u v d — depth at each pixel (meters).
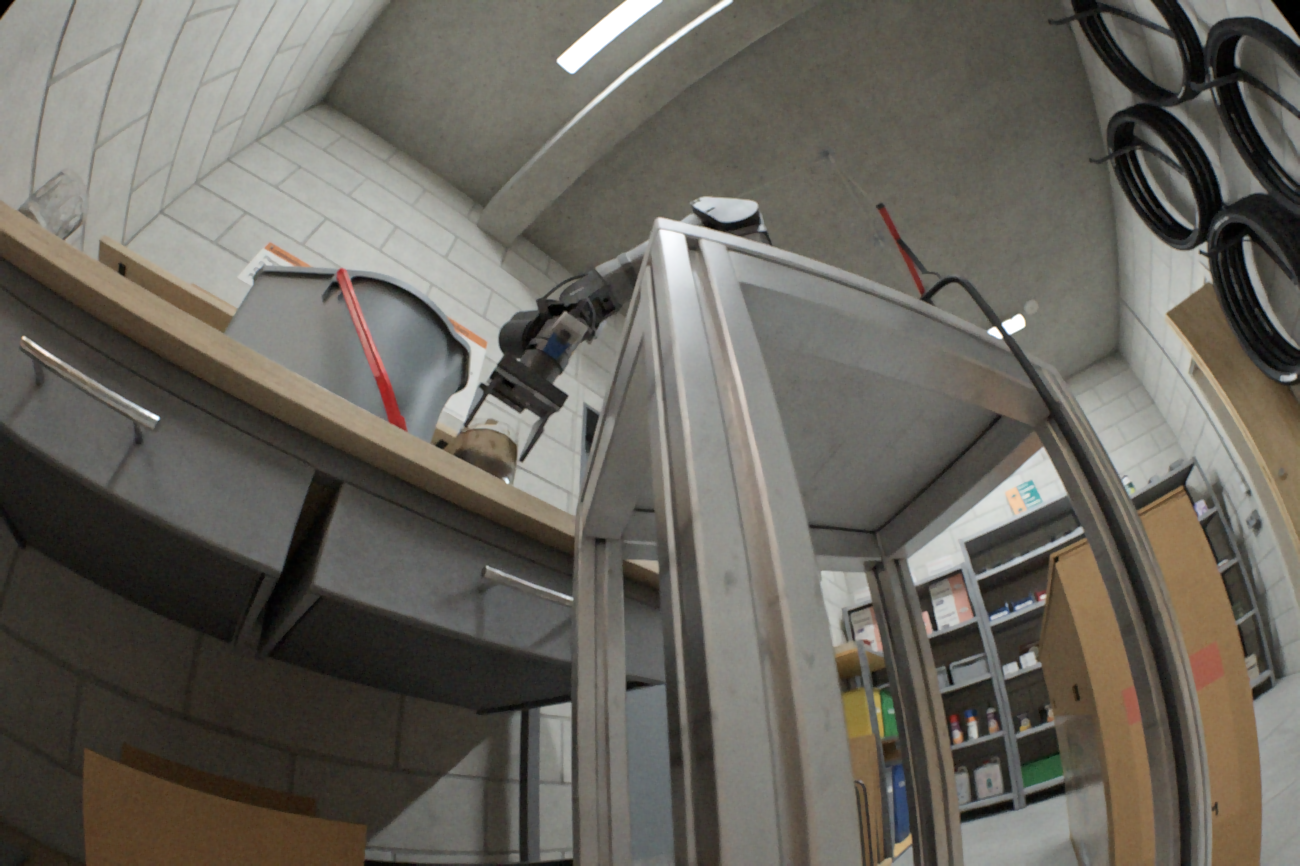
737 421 0.179
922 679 0.452
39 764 0.282
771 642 0.134
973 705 2.850
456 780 1.030
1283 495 0.763
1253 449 0.953
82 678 0.451
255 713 0.742
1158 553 0.497
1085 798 0.686
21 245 0.124
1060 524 2.839
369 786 0.863
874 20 1.280
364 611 0.416
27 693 0.319
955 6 1.102
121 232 0.641
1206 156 0.644
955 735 2.567
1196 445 1.918
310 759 0.791
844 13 1.280
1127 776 0.407
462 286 1.779
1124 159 1.220
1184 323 1.299
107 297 0.217
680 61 1.414
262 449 0.348
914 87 1.531
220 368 0.313
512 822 1.079
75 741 0.382
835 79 1.572
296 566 0.482
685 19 1.382
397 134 1.706
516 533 0.555
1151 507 0.527
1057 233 2.042
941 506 0.441
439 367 0.628
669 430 0.179
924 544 0.496
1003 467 0.375
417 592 0.424
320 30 0.885
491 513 0.525
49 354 0.160
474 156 1.879
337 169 1.431
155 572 0.357
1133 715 0.443
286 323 0.480
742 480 0.164
